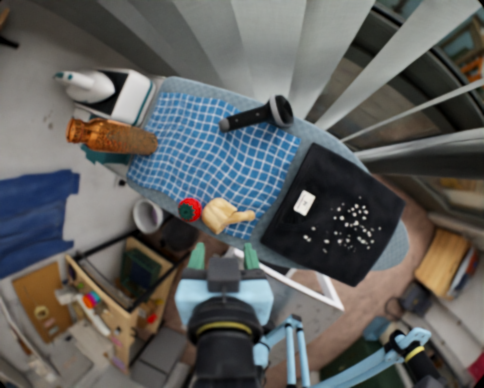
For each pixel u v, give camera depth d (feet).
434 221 3.250
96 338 2.149
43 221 1.535
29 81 0.764
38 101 1.023
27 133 1.044
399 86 1.007
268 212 1.430
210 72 1.797
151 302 4.245
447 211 2.369
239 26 0.823
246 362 0.284
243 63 1.473
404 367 2.084
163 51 1.322
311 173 1.166
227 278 0.480
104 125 0.893
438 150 0.801
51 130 1.405
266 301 0.477
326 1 0.388
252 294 0.494
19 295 1.016
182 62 1.689
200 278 0.559
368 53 0.938
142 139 1.292
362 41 0.876
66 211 2.126
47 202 1.545
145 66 1.994
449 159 0.657
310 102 1.774
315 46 0.730
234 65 1.465
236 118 1.168
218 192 1.482
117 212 3.617
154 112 1.512
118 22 0.917
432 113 0.930
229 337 0.339
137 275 3.999
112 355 2.282
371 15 0.570
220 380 0.241
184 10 0.674
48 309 1.673
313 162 1.170
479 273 1.422
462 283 1.644
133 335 2.427
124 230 4.139
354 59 1.092
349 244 1.170
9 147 0.832
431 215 3.227
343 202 1.155
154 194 1.602
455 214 2.103
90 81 0.994
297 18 0.650
